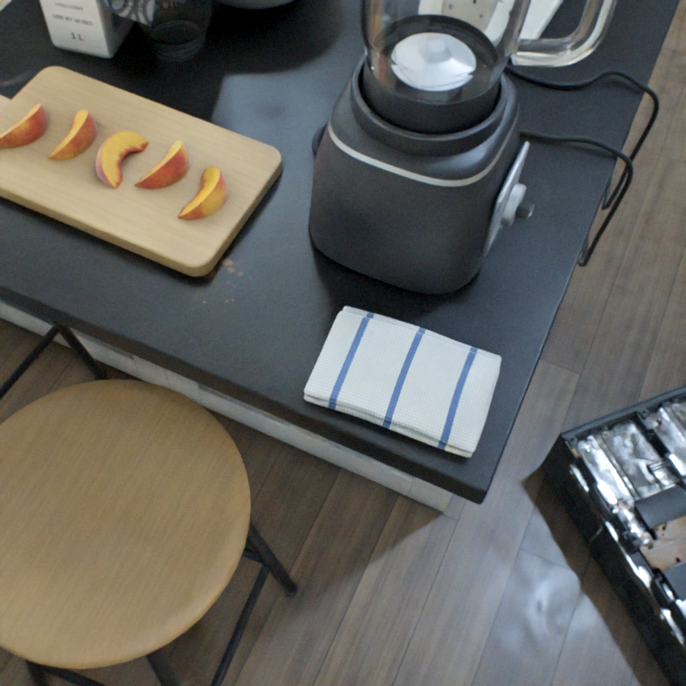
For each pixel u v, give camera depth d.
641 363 1.822
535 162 0.865
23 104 0.867
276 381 0.721
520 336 0.751
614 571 1.533
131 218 0.790
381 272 0.756
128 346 0.753
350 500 1.639
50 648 0.855
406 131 0.645
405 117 0.642
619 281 1.939
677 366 1.820
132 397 1.009
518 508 1.639
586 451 1.560
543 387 1.784
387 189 0.680
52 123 0.854
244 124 0.885
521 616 1.529
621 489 1.519
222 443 0.981
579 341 1.848
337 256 0.769
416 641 1.501
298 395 0.714
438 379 0.706
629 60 0.953
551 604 1.542
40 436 0.980
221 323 0.751
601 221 2.034
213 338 0.742
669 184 2.103
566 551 1.595
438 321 0.758
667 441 1.572
